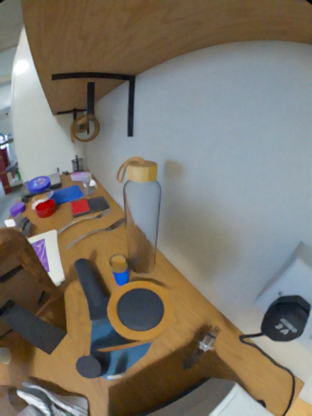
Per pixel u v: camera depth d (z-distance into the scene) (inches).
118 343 6.78
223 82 4.53
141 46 4.45
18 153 24.63
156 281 11.45
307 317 2.15
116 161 18.11
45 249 12.80
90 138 15.67
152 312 7.28
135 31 3.00
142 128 11.17
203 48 4.08
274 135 3.89
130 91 10.09
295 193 3.88
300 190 3.66
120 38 3.49
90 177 27.93
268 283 5.07
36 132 25.32
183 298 10.14
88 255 13.18
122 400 3.34
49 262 11.51
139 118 11.06
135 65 7.08
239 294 7.34
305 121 2.56
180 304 9.69
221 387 2.59
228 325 7.86
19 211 17.31
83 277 9.23
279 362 4.01
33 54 2.45
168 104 7.91
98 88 12.10
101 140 21.69
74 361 5.05
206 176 7.57
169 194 10.85
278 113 3.34
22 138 23.55
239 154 5.55
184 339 7.30
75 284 10.28
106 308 7.56
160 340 7.27
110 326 7.76
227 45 3.12
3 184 91.54
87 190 24.11
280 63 2.01
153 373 5.22
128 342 6.93
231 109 4.95
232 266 7.52
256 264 6.10
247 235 6.32
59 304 8.42
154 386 4.41
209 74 4.82
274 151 4.15
